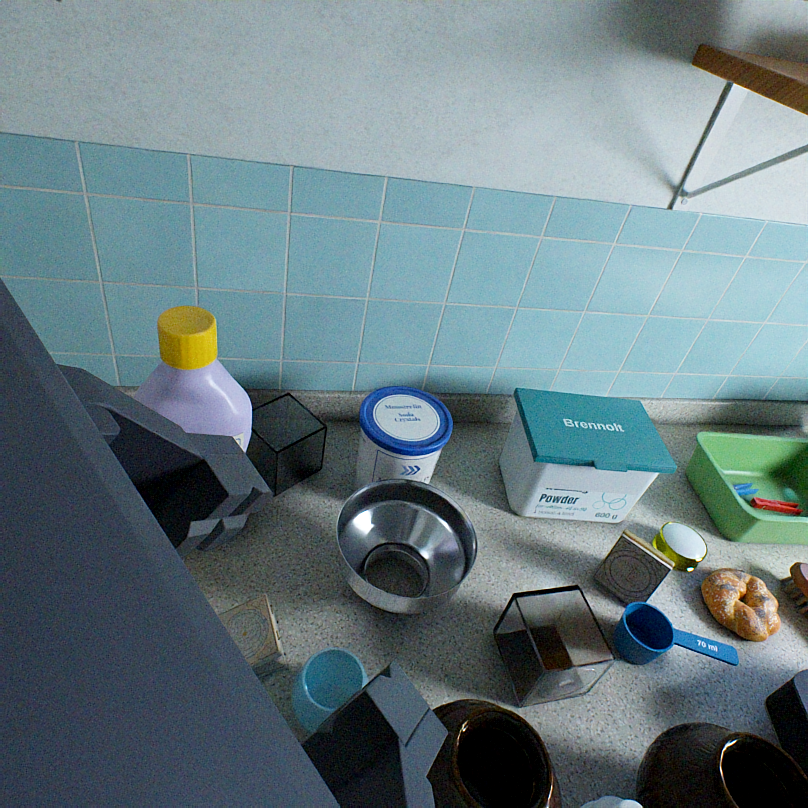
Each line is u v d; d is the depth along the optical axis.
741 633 0.662
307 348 0.746
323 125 0.579
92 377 0.090
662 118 0.634
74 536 0.053
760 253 0.772
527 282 0.738
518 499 0.735
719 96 0.629
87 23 0.493
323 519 0.695
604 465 0.670
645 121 0.633
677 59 0.596
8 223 0.582
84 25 0.494
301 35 0.526
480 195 0.649
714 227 0.732
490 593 0.658
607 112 0.620
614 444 0.701
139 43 0.509
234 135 0.571
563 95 0.600
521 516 0.754
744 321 0.849
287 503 0.704
